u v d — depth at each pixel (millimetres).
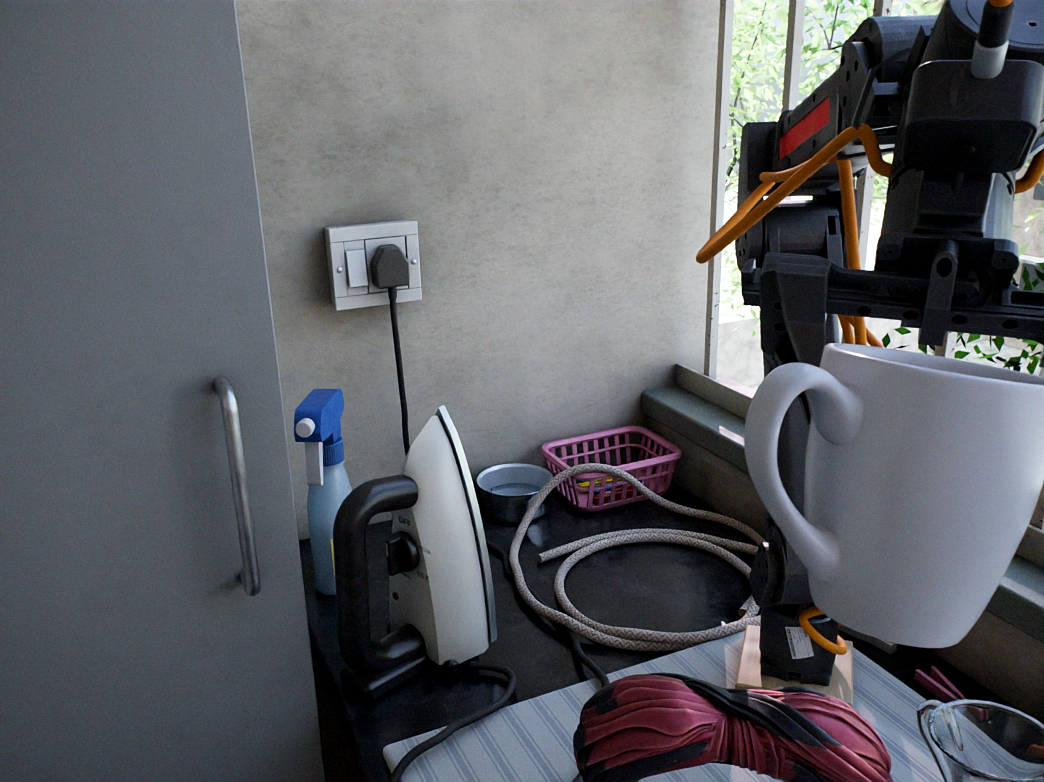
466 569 802
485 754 711
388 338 1047
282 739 797
